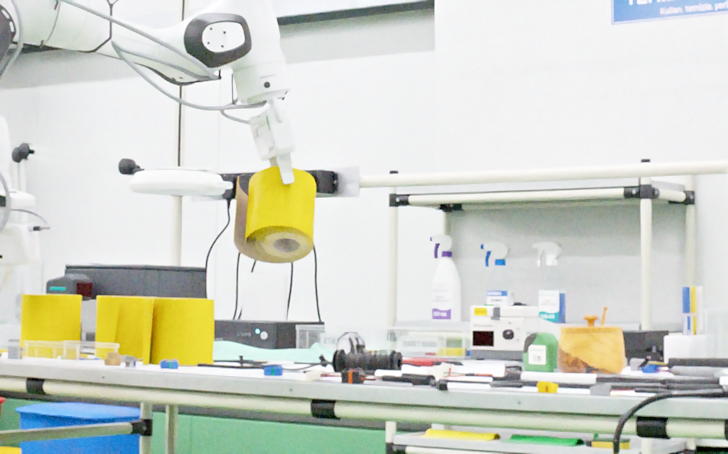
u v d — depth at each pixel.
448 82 4.996
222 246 5.665
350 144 5.401
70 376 2.477
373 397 2.136
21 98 6.410
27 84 6.402
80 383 2.481
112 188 6.030
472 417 2.052
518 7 4.886
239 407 2.285
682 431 1.878
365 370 2.415
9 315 6.264
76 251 6.094
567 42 4.765
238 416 5.504
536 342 2.563
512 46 4.877
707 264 4.387
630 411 1.871
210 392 2.324
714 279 4.367
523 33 4.861
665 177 4.506
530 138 4.790
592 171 3.137
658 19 4.597
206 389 2.310
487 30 4.940
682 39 4.542
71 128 6.211
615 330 2.421
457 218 4.898
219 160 5.734
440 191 4.544
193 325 2.613
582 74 4.718
